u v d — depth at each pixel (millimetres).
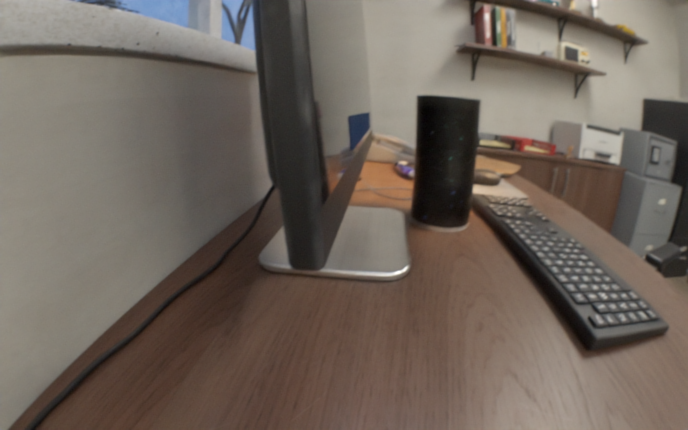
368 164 942
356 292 296
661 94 1295
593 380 148
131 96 255
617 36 1240
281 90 108
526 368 179
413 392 177
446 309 262
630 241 1260
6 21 91
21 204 146
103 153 231
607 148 1298
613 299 207
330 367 203
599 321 181
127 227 272
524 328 222
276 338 233
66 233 193
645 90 1348
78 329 199
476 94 1758
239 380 188
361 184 701
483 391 168
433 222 436
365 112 412
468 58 1682
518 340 209
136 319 240
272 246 372
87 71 192
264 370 199
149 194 304
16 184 140
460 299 274
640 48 1234
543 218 434
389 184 701
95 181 224
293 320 255
